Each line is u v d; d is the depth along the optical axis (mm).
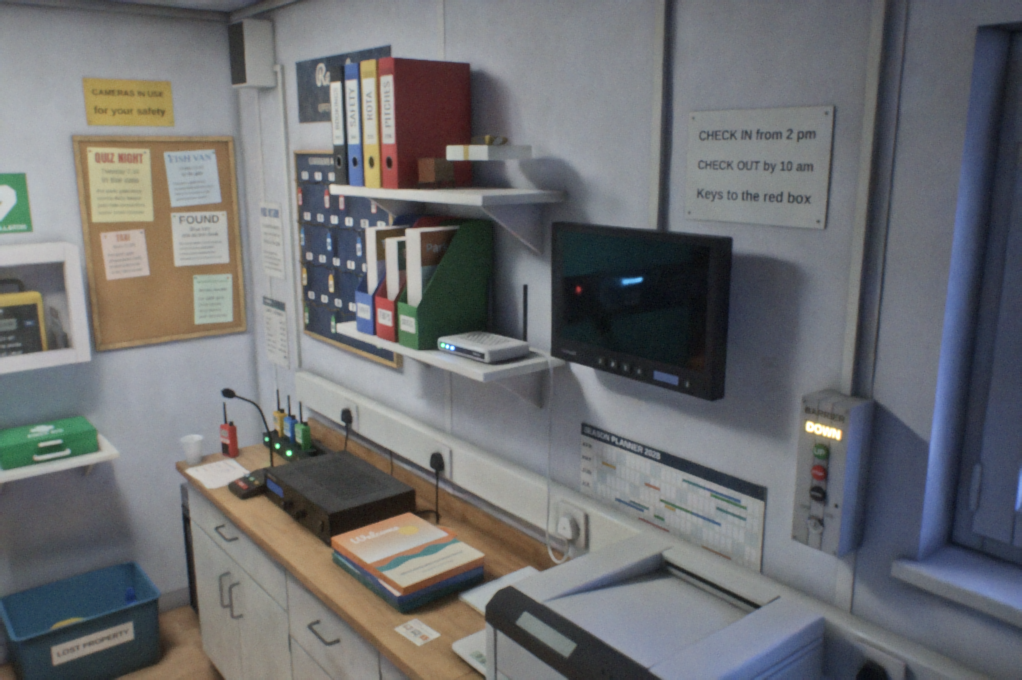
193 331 3340
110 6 2968
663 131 1662
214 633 2914
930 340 1314
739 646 1344
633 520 1863
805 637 1401
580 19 1805
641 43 1683
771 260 1518
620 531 1854
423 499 2578
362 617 1930
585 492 1999
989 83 1253
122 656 3028
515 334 2131
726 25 1524
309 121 2846
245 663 2693
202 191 3270
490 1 2029
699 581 1592
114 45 3008
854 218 1384
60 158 2963
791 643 1375
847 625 1451
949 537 1441
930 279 1301
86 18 2940
